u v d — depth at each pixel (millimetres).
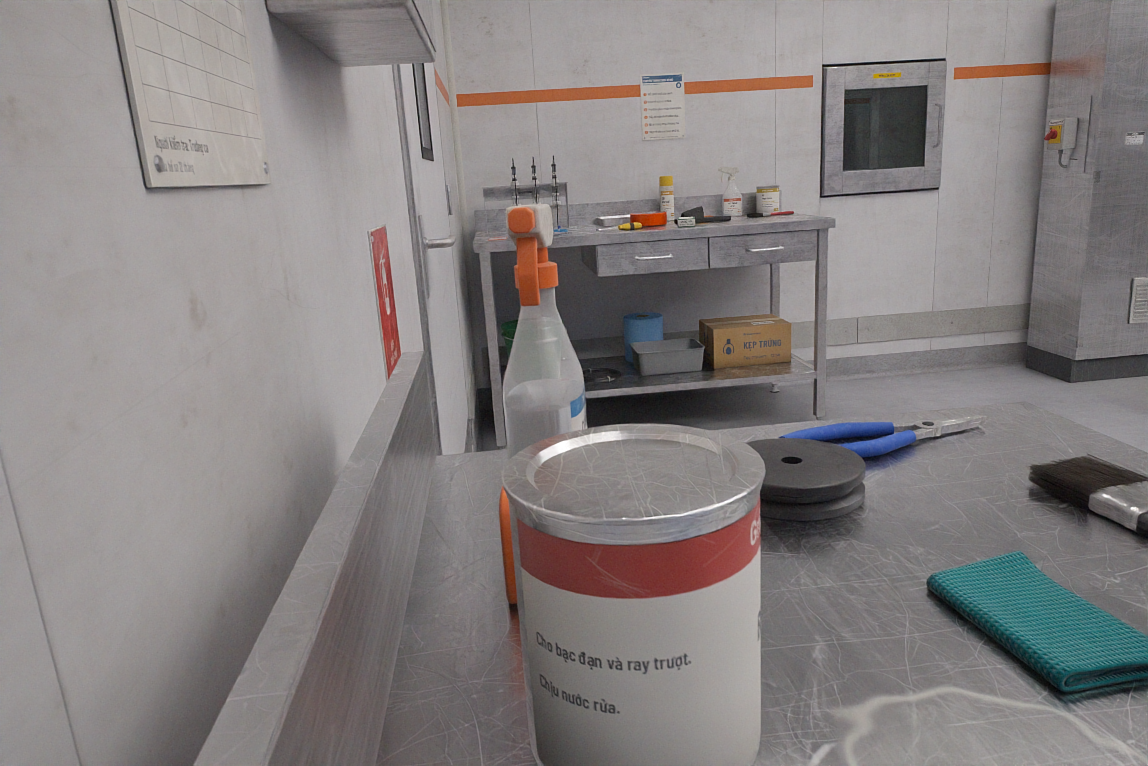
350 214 903
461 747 357
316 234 723
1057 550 496
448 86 3646
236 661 439
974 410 769
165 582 360
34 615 263
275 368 559
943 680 381
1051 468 585
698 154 3840
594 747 310
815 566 495
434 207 2087
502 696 390
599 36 3662
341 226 844
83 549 295
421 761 350
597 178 3818
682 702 301
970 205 4044
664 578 286
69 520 288
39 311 280
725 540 293
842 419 767
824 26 3755
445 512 610
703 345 3562
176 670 364
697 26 3696
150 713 336
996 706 362
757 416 3683
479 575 510
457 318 2709
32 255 279
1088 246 3706
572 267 3911
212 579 415
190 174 421
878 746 342
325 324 728
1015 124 3965
